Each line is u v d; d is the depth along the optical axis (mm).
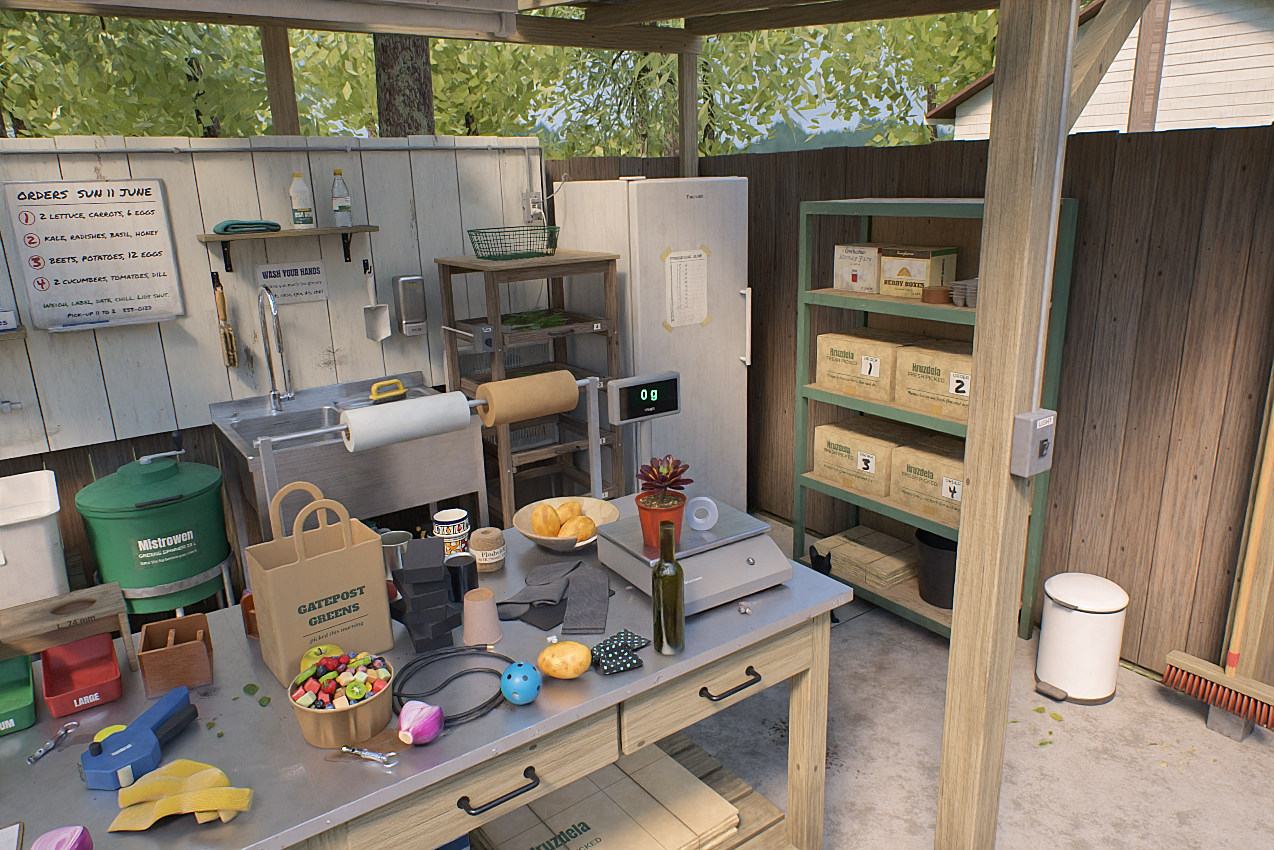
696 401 3783
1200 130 2568
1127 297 2827
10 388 2879
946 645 3242
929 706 2879
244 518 3489
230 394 3281
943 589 3196
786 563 1846
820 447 3518
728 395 3886
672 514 1775
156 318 3032
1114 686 2878
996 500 1570
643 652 1606
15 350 2865
